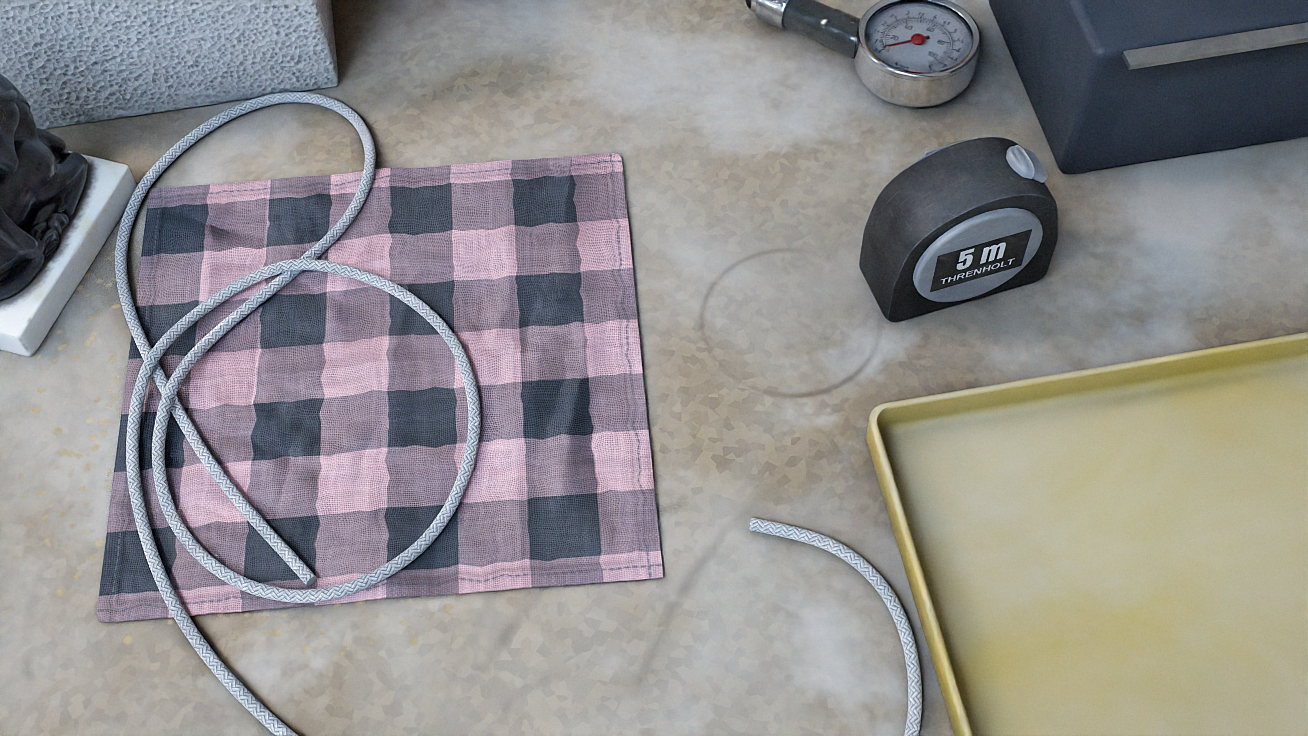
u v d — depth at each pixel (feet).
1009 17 2.270
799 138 2.228
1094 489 1.892
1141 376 1.953
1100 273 2.082
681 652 1.800
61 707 1.785
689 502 1.908
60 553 1.893
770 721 1.752
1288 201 2.140
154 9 2.124
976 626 1.798
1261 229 2.115
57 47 2.149
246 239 2.145
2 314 2.032
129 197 2.188
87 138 2.264
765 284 2.087
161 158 2.216
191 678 1.800
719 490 1.916
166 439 1.972
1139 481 1.896
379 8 2.396
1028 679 1.761
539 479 1.924
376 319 2.060
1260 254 2.092
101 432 1.987
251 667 1.805
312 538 1.889
